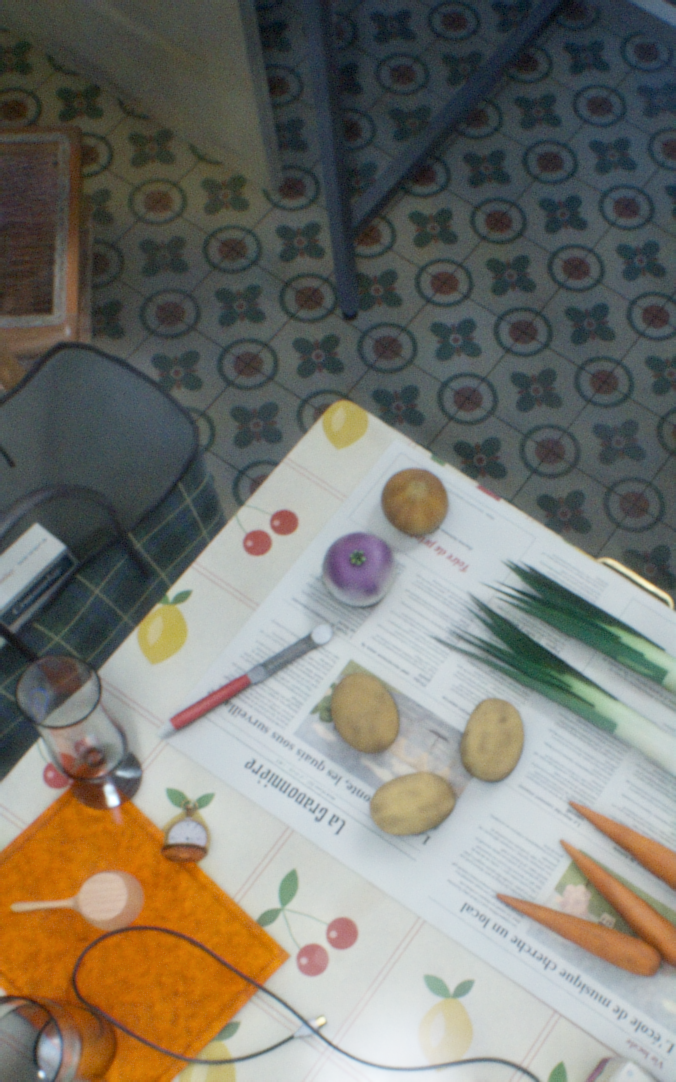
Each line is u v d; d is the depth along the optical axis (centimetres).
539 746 90.9
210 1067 81.9
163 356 186.6
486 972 85.2
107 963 83.3
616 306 195.1
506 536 96.6
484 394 188.0
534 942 86.0
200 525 105.0
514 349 191.1
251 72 171.7
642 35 214.8
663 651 91.7
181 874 85.7
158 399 98.3
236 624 92.7
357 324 190.8
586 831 88.9
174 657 91.5
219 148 195.0
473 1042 83.5
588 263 197.6
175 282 191.3
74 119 200.7
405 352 189.7
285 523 95.8
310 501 96.6
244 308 190.5
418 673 92.2
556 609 92.7
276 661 91.8
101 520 123.3
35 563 106.6
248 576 94.1
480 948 85.6
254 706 90.5
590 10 216.0
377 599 91.2
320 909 85.9
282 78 206.4
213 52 172.9
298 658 92.0
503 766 86.5
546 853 88.2
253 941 84.4
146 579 103.1
